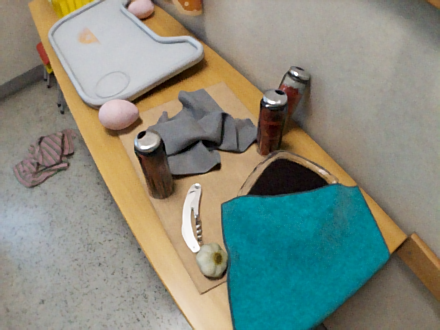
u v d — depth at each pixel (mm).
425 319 567
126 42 787
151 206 553
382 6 375
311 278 475
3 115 1821
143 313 1184
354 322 856
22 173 1556
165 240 518
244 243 504
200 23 823
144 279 1266
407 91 410
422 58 363
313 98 599
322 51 518
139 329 1145
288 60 606
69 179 1542
